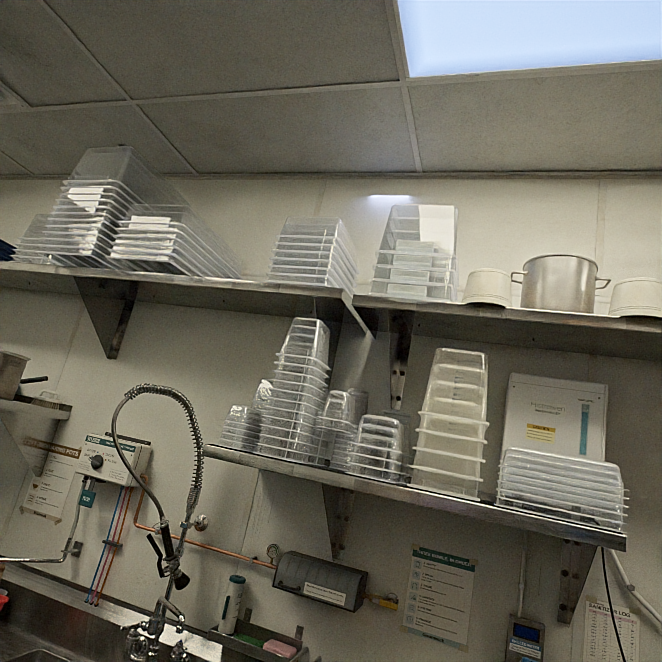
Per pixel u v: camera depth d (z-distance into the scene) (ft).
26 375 8.152
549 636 4.945
